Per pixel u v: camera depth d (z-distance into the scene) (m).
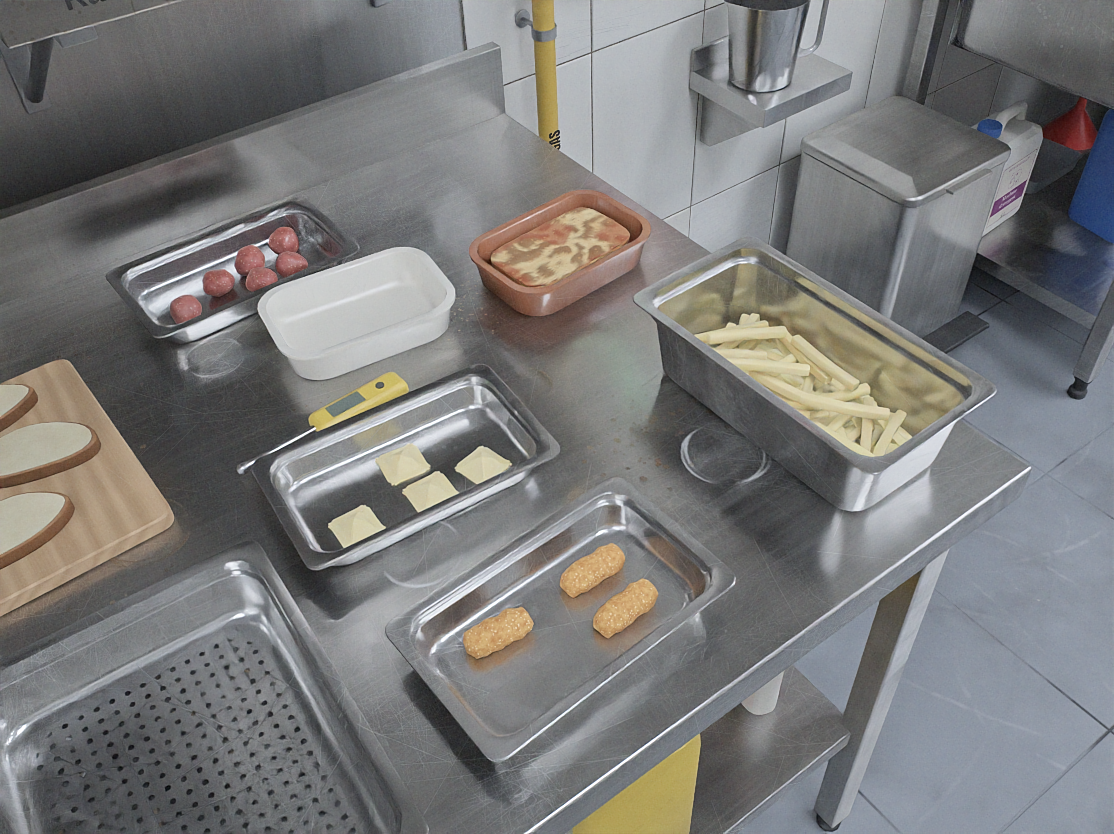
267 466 0.988
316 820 0.775
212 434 1.078
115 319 1.222
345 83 1.496
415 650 0.835
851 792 1.518
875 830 1.609
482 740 0.777
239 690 0.860
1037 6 1.974
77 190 1.234
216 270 1.230
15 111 1.255
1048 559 1.965
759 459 1.024
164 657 0.881
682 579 0.917
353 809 0.780
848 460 0.886
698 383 1.057
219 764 0.810
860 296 2.170
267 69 1.414
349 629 0.898
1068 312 2.206
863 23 2.131
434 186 1.407
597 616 0.871
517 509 0.989
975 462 1.011
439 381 1.065
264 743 0.822
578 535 0.948
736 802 1.340
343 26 1.445
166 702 0.851
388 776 0.732
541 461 0.978
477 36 1.585
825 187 2.113
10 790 0.796
